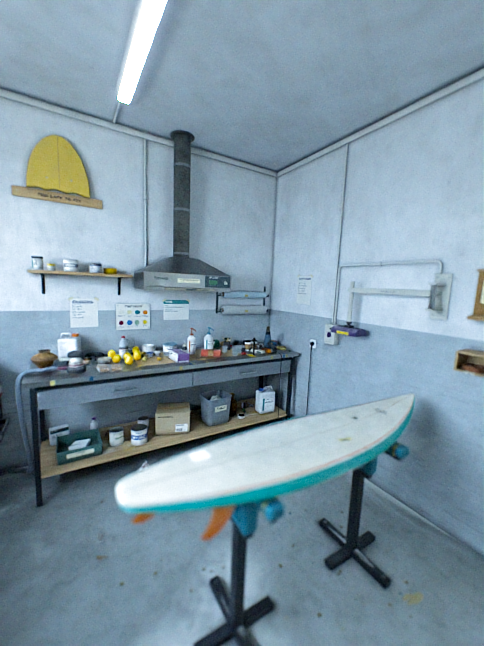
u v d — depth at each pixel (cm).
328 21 141.9
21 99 207.4
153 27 140.6
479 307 171.6
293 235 311.2
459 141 178.3
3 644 123.9
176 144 253.4
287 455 124.4
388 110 209.4
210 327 284.3
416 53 158.6
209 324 311.8
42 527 182.7
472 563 170.5
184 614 138.0
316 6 134.6
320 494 222.5
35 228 223.4
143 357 244.1
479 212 171.0
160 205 269.0
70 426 254.9
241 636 127.4
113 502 205.8
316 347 288.0
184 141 252.8
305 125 233.2
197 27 148.2
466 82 172.1
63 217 231.7
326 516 201.2
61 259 234.8
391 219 217.2
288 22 143.3
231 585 129.5
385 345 224.9
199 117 228.2
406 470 214.1
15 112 208.5
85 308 248.4
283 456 123.5
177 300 289.7
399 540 184.2
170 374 237.0
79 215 237.2
